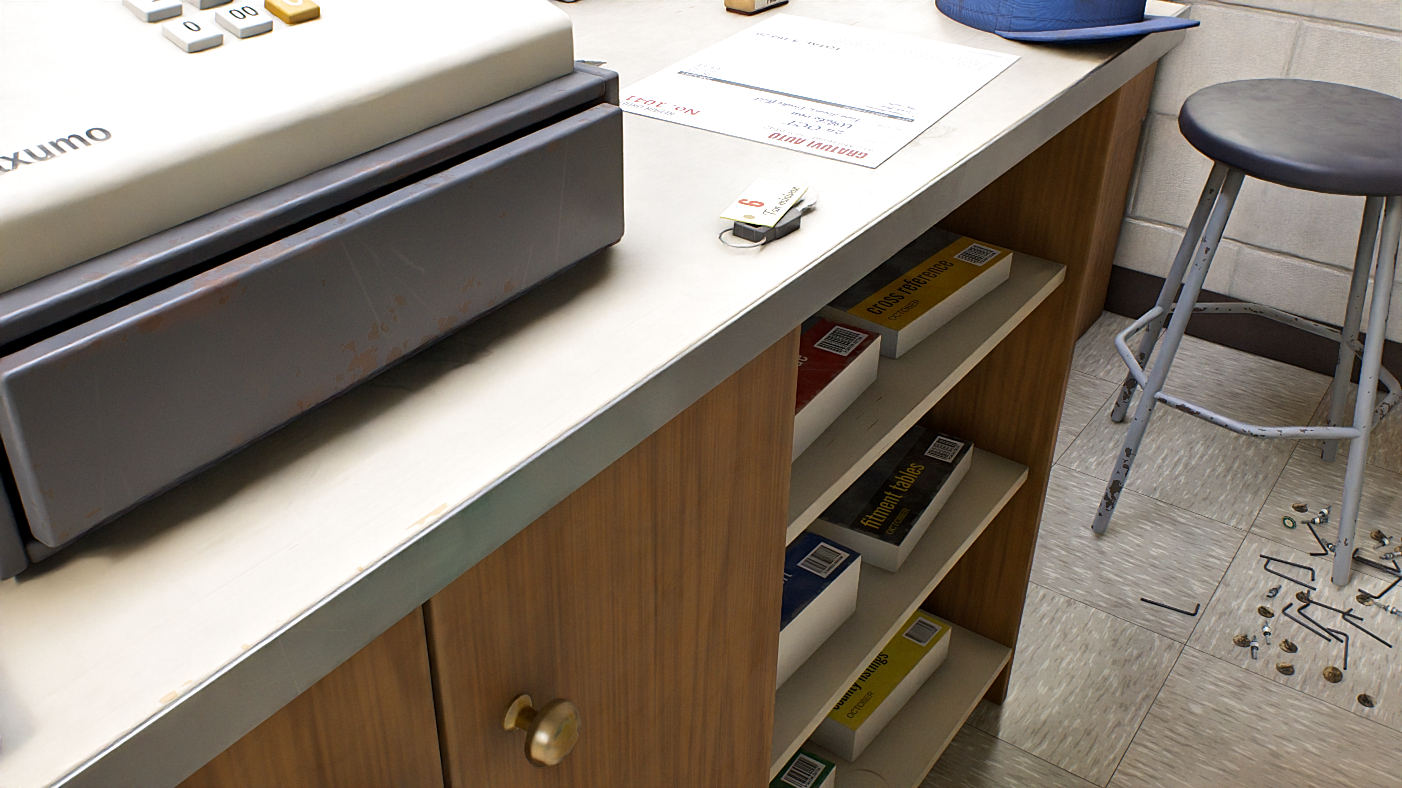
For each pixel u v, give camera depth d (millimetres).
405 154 562
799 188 770
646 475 672
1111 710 1640
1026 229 1339
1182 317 1771
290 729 505
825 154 841
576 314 652
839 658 1193
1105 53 1042
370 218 536
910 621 1554
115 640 446
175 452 491
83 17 531
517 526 548
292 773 514
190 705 425
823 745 1446
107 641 446
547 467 553
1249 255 2347
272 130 519
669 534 713
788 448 808
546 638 641
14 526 460
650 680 751
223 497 517
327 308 532
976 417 1475
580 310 656
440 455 544
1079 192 1289
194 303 476
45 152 464
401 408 575
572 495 619
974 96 947
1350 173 1566
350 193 540
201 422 497
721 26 1087
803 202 764
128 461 475
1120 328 2498
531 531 600
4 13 518
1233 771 1558
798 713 1134
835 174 815
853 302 1187
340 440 553
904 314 1169
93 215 466
